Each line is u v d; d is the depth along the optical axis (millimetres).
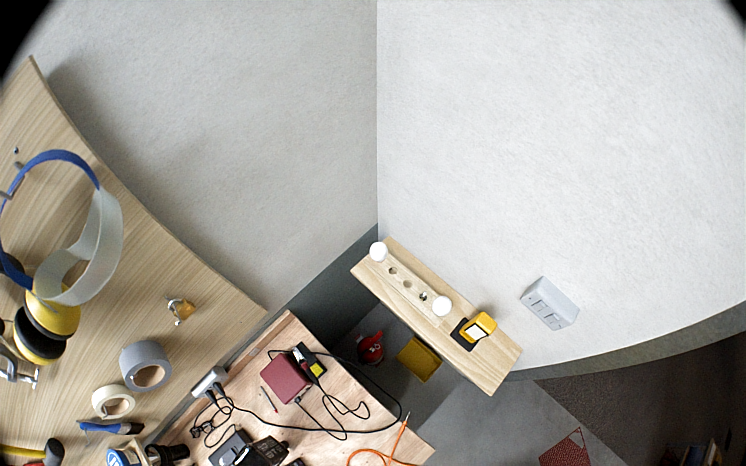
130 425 358
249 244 514
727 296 156
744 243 109
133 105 163
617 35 129
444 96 387
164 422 573
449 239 700
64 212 129
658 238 246
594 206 318
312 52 311
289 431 725
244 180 399
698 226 176
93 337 230
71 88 74
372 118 542
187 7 126
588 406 1510
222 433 691
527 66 249
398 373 1658
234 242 473
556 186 354
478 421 1516
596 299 423
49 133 69
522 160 372
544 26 187
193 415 685
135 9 78
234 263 509
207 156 308
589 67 187
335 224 744
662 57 103
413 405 1567
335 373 822
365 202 792
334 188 625
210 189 351
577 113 246
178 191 300
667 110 140
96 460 265
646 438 1287
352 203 738
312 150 480
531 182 388
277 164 435
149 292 315
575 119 254
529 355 788
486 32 246
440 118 432
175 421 625
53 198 107
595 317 451
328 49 326
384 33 349
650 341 343
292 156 451
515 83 282
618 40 132
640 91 155
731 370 1357
